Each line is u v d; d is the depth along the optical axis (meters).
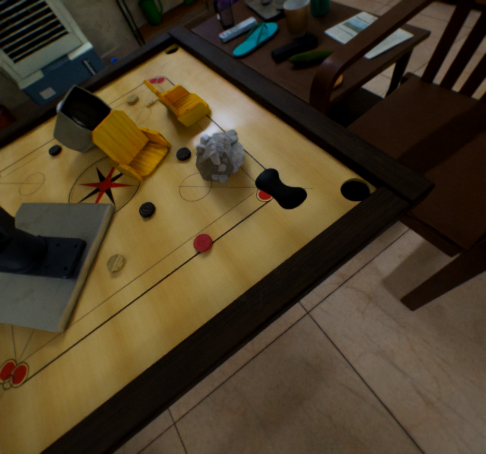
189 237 0.417
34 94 1.632
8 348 0.392
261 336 0.931
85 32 1.934
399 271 0.937
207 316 0.350
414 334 0.837
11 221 0.384
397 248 0.976
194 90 0.611
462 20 0.652
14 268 0.410
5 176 0.610
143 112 0.613
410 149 0.679
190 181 0.475
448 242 0.564
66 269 0.406
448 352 0.797
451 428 0.717
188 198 0.456
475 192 0.589
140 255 0.421
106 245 0.446
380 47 0.902
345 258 0.333
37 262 0.420
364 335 0.865
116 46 2.104
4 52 1.518
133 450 0.850
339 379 0.823
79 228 0.456
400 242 0.984
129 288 0.396
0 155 0.659
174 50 0.756
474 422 0.713
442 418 0.731
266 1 1.234
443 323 0.835
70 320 0.392
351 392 0.801
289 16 0.981
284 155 0.456
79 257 0.422
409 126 0.715
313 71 0.929
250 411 0.833
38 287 0.414
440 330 0.828
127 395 0.307
